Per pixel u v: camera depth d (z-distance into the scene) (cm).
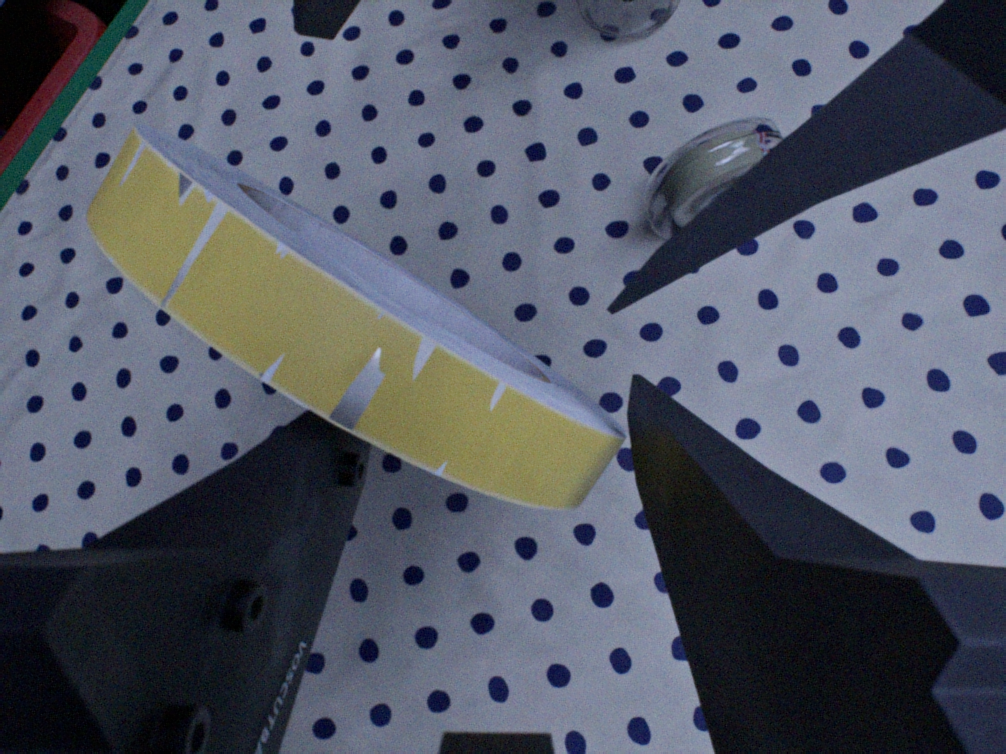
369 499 36.2
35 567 5.2
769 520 7.9
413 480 36.0
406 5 43.3
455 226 39.0
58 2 62.0
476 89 40.9
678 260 10.1
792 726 7.2
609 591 32.9
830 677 6.4
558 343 36.3
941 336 32.9
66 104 46.7
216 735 7.5
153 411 39.8
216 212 8.9
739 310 35.0
